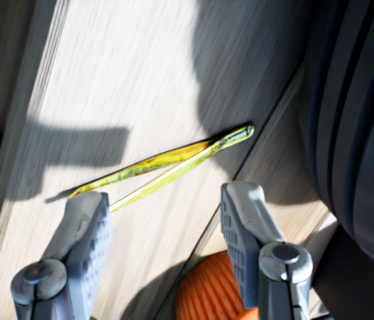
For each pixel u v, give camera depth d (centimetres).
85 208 10.6
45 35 11.1
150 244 18.7
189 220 19.1
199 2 12.3
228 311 19.5
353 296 28.8
